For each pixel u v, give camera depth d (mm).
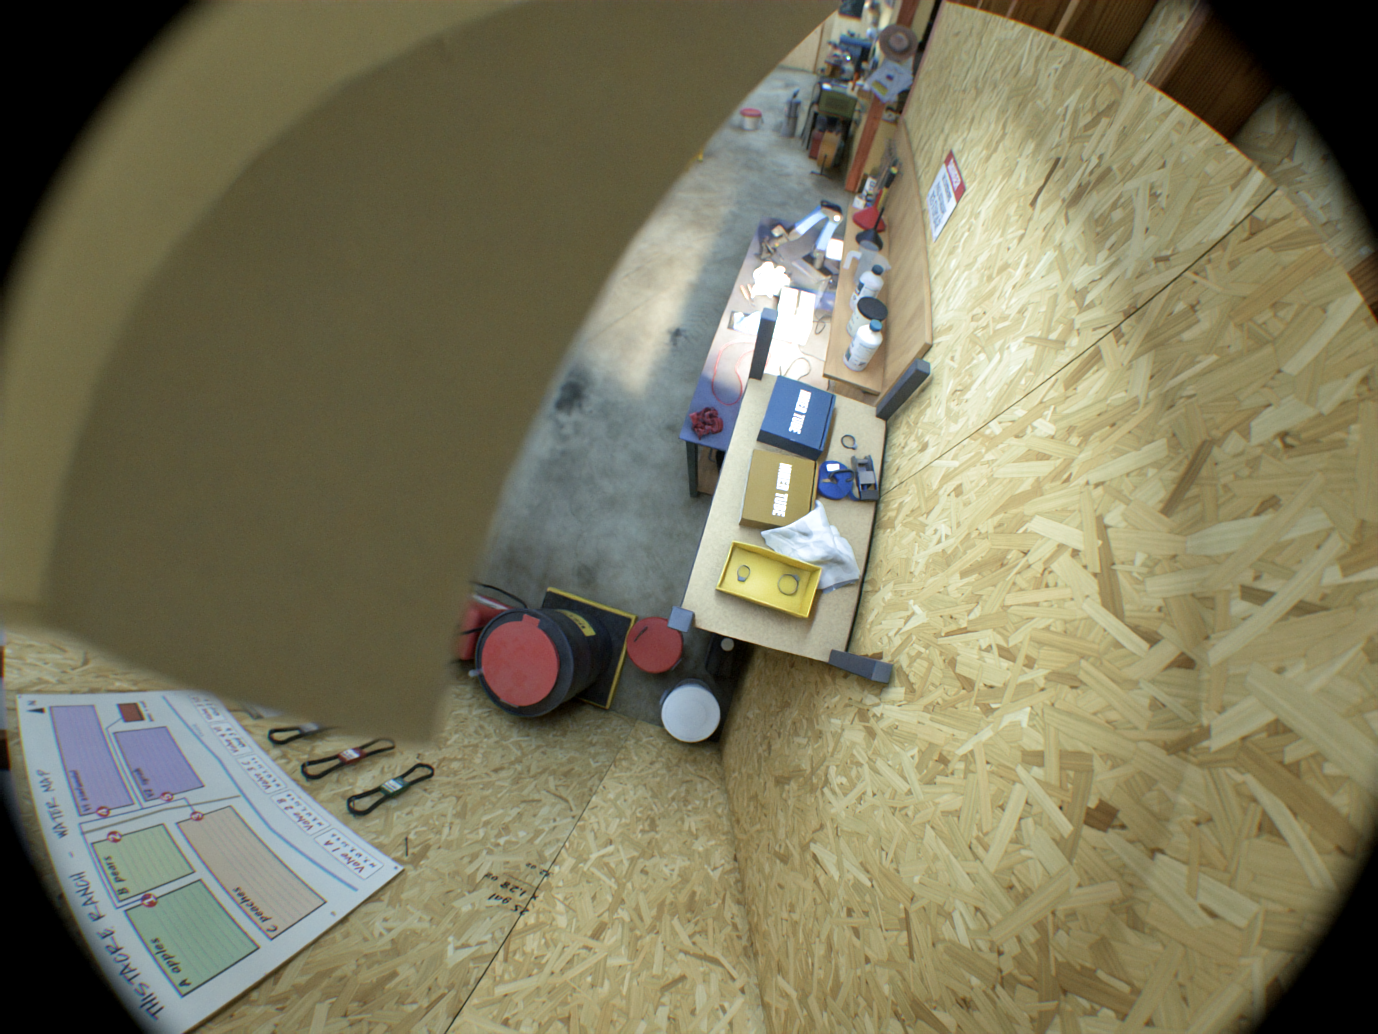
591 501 2478
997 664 349
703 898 752
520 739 1389
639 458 2537
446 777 907
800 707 990
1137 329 194
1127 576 205
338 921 278
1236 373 94
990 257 475
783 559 771
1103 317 239
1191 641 129
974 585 437
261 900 202
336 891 332
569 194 53
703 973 487
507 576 2377
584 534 2435
